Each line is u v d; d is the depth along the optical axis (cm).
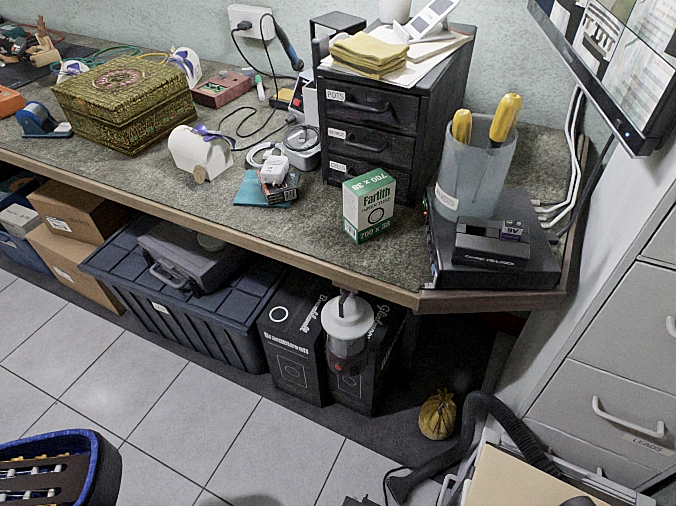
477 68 97.4
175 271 121.9
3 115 106.4
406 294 66.1
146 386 142.2
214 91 108.3
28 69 127.7
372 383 115.0
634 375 63.9
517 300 66.5
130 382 143.4
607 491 78.5
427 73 65.6
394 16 79.5
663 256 49.4
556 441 85.4
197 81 119.7
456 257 62.6
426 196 74.9
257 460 125.1
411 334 115.7
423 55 67.7
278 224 77.4
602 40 55.8
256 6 111.3
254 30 112.6
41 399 139.9
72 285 167.1
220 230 77.9
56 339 155.9
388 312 111.4
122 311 161.6
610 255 57.2
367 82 65.9
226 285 124.2
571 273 78.5
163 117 95.8
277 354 120.7
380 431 129.6
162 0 123.7
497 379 137.7
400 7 78.3
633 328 58.2
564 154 90.7
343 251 72.2
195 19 123.0
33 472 71.8
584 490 78.4
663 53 44.0
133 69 97.2
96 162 92.7
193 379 143.6
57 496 69.8
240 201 81.1
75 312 164.3
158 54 133.4
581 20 61.6
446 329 154.4
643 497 77.5
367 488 119.2
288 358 119.3
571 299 71.3
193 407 136.8
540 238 66.8
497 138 62.4
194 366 147.0
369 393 120.1
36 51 116.3
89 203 139.6
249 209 80.5
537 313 102.1
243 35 115.1
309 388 127.7
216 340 131.8
